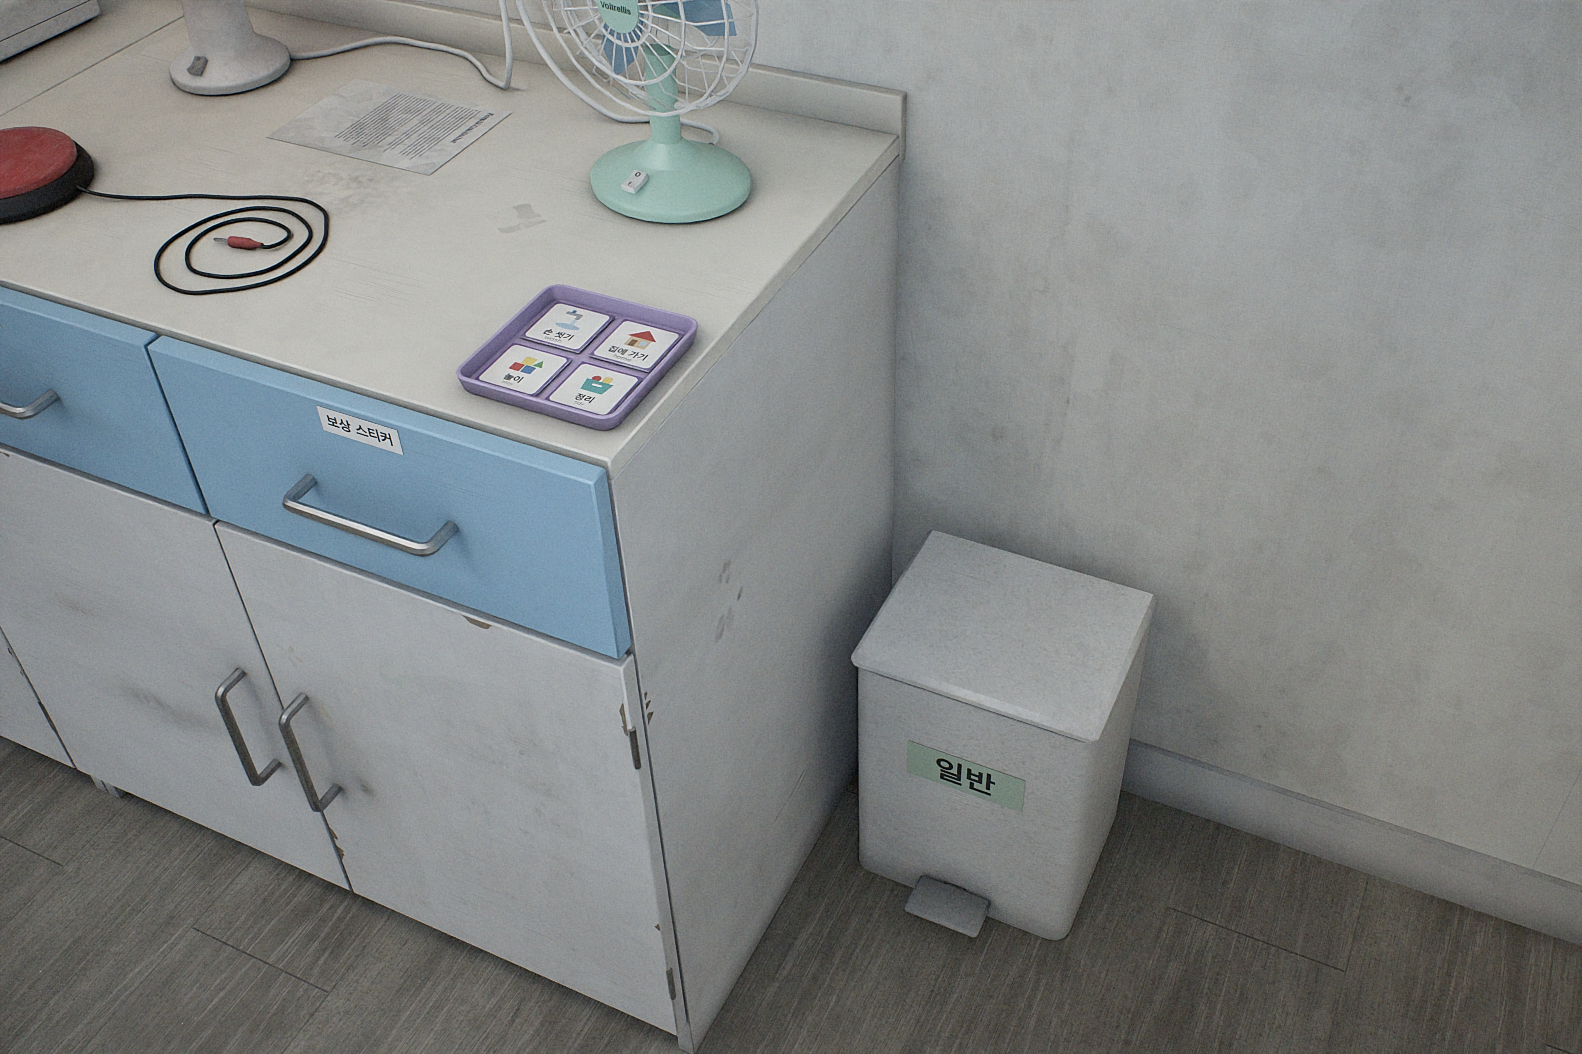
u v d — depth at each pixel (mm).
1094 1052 1483
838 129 1326
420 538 1108
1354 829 1597
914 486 1586
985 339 1427
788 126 1333
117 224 1238
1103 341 1370
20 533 1397
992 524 1570
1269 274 1256
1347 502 1360
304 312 1132
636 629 1099
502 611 1120
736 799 1399
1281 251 1238
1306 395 1311
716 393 1114
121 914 1636
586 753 1191
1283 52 1138
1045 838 1474
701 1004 1469
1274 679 1529
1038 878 1519
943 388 1487
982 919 1558
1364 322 1245
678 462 1087
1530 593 1334
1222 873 1634
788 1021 1518
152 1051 1513
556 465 995
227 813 1588
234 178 1291
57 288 1167
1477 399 1242
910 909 1569
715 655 1254
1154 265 1299
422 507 1082
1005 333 1413
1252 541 1434
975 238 1362
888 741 1490
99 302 1151
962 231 1364
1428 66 1098
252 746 1458
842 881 1641
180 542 1272
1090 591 1485
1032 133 1273
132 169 1308
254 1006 1548
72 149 1280
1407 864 1594
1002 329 1411
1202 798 1672
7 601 1504
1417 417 1277
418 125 1353
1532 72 1069
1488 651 1392
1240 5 1131
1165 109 1207
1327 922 1585
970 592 1489
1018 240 1344
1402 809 1561
